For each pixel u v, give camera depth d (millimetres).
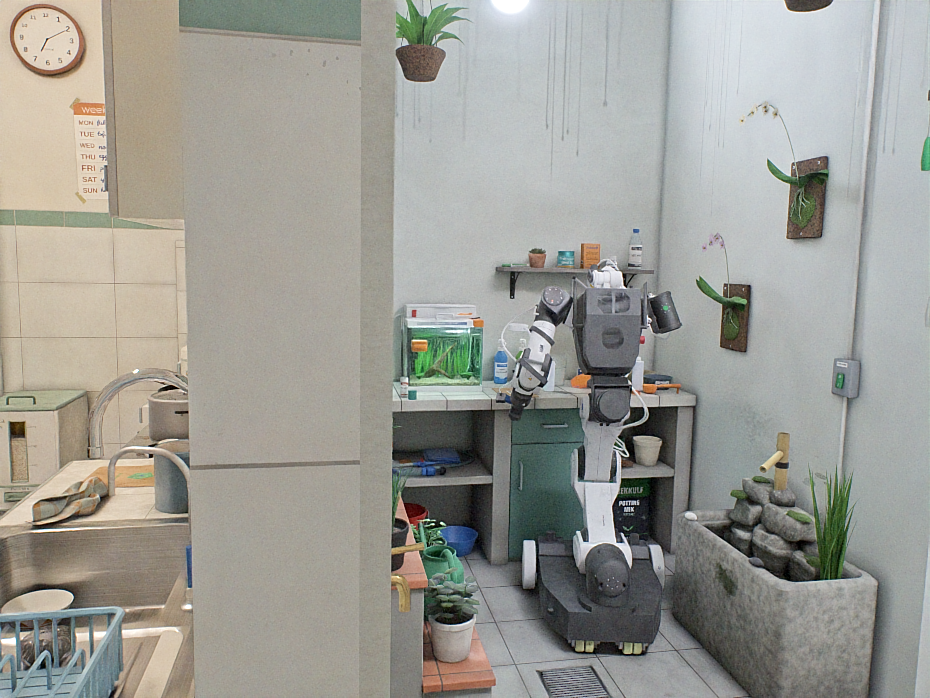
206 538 439
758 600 2310
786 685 2238
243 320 429
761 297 2926
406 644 1711
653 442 3476
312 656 460
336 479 450
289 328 434
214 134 414
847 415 2446
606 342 2663
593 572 2557
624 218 3769
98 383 3373
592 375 2791
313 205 429
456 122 3549
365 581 461
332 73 423
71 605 1488
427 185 3557
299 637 457
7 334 3277
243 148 418
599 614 2543
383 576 463
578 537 2798
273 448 441
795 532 2527
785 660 2230
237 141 417
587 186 3711
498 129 3592
